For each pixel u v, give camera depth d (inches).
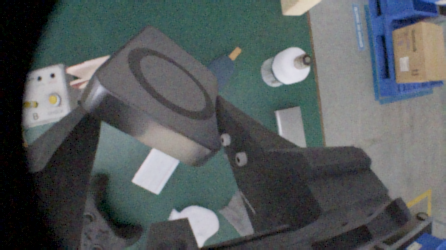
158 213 16.49
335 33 59.00
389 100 69.77
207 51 17.35
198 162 4.23
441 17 59.83
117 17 14.42
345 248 2.97
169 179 16.73
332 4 58.08
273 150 3.21
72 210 2.69
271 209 3.34
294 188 2.74
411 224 80.90
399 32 58.71
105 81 3.07
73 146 2.77
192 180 17.48
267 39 19.45
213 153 4.24
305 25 21.01
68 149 2.63
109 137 14.79
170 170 16.38
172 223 2.10
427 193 84.10
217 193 18.41
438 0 54.93
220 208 18.54
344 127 62.31
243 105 18.90
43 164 2.05
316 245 2.90
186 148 3.95
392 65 61.70
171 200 16.87
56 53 12.84
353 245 3.03
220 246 2.44
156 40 5.47
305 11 20.92
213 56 17.58
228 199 18.85
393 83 62.68
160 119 3.56
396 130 72.31
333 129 60.67
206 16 17.11
